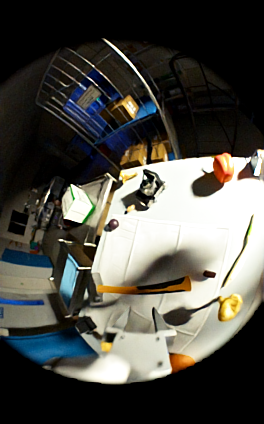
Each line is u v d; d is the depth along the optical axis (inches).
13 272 61.19
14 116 32.87
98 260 16.89
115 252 15.14
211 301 4.65
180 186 11.77
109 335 2.90
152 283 9.84
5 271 54.04
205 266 6.88
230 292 3.64
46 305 55.07
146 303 9.05
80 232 24.05
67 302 18.15
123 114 21.00
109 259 15.38
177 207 11.29
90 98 16.75
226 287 4.27
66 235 105.08
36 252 129.34
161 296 8.45
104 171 96.08
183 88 11.93
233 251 5.24
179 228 10.31
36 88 26.46
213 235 7.39
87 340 10.09
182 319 5.51
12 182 124.31
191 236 9.07
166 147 41.33
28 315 33.23
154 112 17.90
